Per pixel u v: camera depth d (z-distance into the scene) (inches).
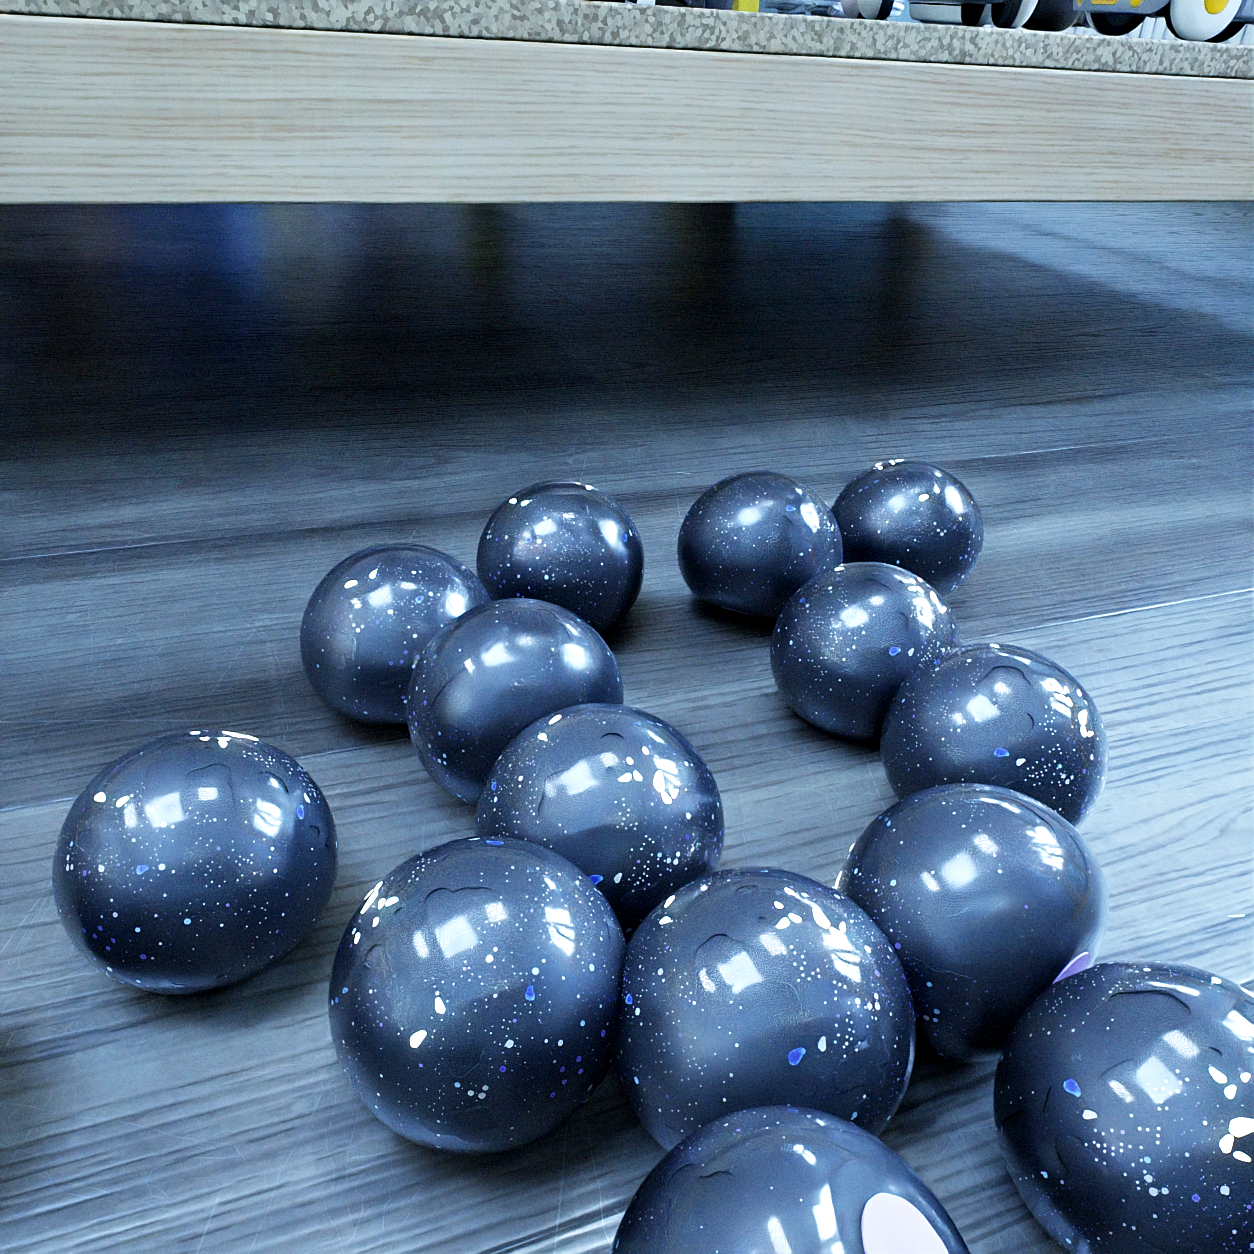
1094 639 18.36
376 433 24.85
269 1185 9.19
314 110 18.54
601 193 21.10
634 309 36.40
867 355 33.10
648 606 18.44
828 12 47.42
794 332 34.99
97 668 15.83
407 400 26.97
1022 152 24.19
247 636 16.84
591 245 45.55
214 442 23.78
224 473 22.33
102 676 15.66
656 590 18.97
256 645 16.63
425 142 19.46
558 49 19.52
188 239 41.89
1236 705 16.79
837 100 21.97
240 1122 9.68
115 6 16.87
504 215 50.57
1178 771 15.18
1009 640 18.15
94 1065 10.09
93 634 16.63
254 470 22.56
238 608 17.58
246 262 39.07
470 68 19.13
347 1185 9.23
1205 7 29.80
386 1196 9.16
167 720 14.83
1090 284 44.57
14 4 16.40
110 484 21.52
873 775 14.68
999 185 24.39
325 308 34.17
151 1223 8.85
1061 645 18.11
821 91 21.75
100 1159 9.30
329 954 11.42
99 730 14.54
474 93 19.36
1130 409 29.87
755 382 30.00
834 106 22.01
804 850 13.28
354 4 18.06
